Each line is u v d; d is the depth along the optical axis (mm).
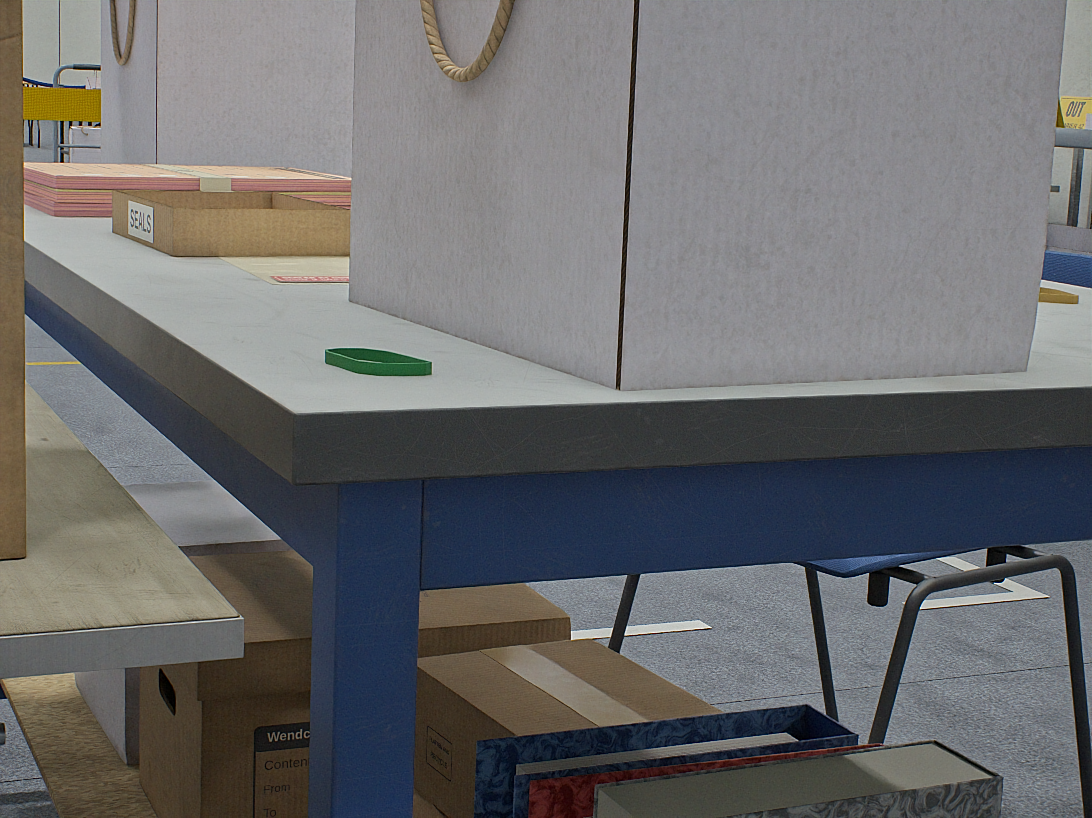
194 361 930
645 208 844
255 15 2084
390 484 823
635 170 839
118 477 4450
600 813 1178
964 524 963
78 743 2206
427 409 792
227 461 1017
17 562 819
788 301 890
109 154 2319
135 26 2143
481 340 983
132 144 2184
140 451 4759
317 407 781
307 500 878
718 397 851
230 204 1580
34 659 726
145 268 1283
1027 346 969
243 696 1781
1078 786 2705
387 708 842
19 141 793
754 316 882
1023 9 926
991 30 919
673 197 850
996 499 968
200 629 751
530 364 924
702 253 862
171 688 2084
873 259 909
